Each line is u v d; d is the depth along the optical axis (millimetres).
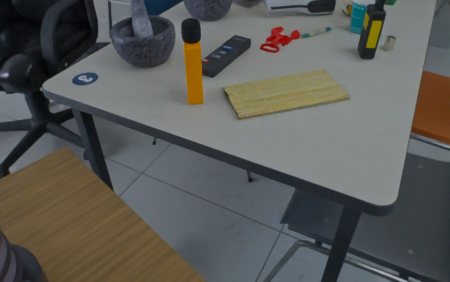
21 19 1702
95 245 679
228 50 875
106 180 1010
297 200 920
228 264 1273
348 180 574
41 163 852
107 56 908
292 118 701
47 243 683
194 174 1615
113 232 701
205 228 1391
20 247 625
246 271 1252
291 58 891
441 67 2337
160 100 754
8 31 1598
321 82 790
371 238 833
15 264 548
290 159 612
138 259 656
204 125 687
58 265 648
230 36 993
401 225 864
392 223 868
